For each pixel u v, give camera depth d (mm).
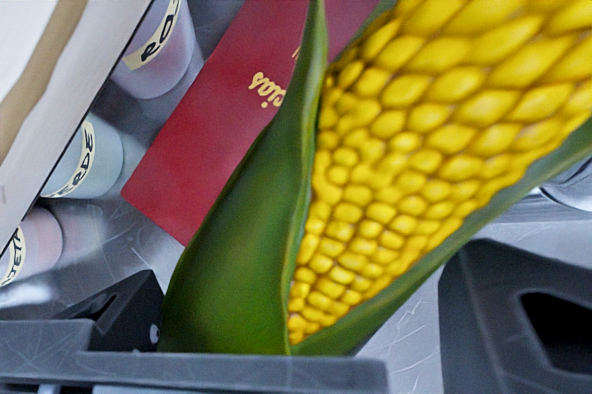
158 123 321
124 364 87
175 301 136
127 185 319
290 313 104
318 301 100
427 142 81
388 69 82
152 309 136
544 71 78
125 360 88
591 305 87
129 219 346
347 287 98
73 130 120
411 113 81
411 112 81
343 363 70
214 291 116
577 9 75
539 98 79
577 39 77
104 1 91
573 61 77
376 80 83
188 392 81
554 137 85
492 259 97
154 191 313
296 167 90
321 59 82
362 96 84
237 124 285
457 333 100
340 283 97
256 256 102
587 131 87
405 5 84
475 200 88
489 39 77
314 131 91
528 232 275
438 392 308
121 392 87
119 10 98
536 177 88
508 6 76
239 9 288
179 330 133
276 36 267
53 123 108
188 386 79
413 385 311
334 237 92
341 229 91
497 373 84
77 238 366
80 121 121
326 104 89
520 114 79
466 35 78
